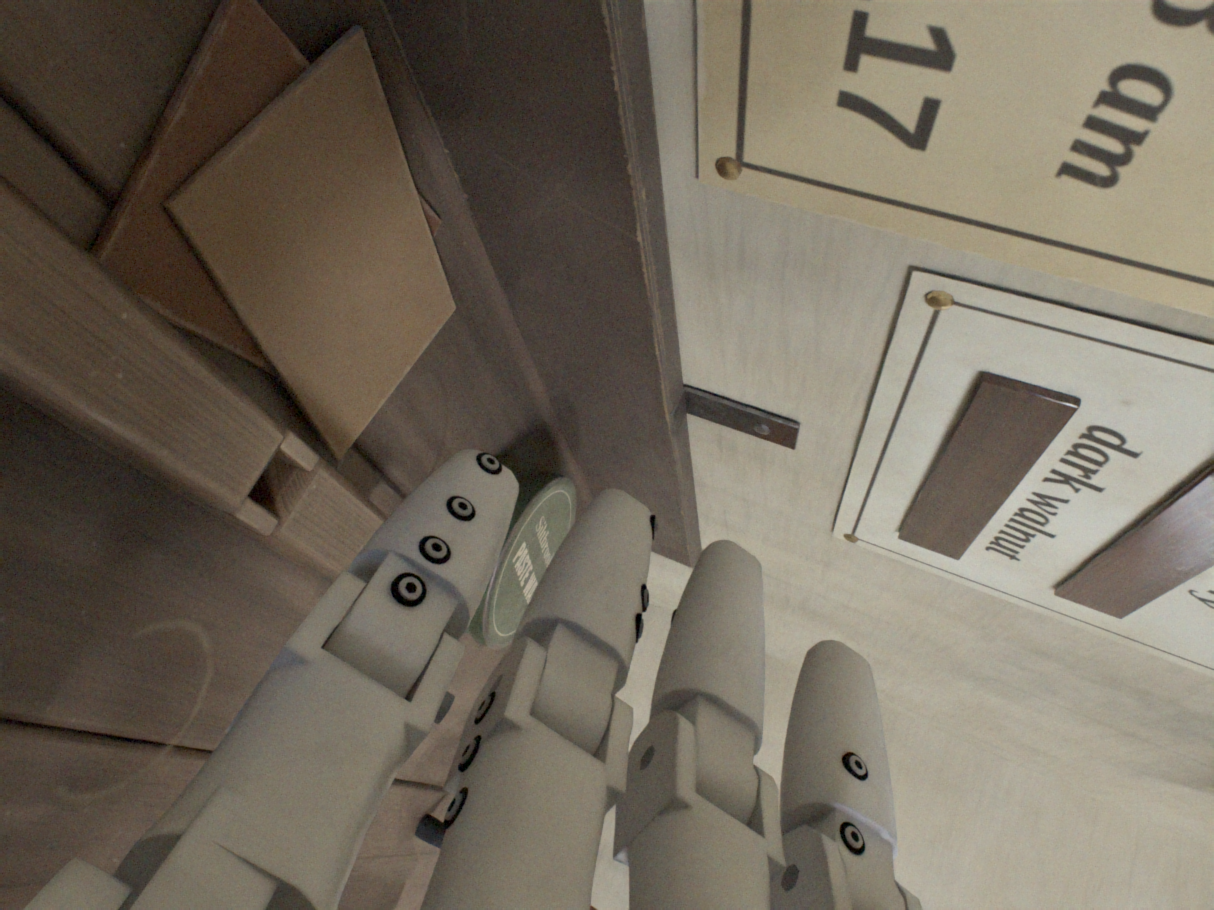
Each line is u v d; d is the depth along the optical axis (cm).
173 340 20.9
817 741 10.6
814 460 48.7
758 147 28.3
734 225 33.0
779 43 24.4
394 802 52.7
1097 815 92.1
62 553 24.0
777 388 43.0
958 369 34.2
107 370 19.5
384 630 7.7
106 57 20.4
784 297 35.8
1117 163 23.0
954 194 26.4
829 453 47.0
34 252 17.1
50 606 24.2
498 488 9.9
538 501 45.5
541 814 7.0
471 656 56.2
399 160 30.4
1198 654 48.0
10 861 26.3
